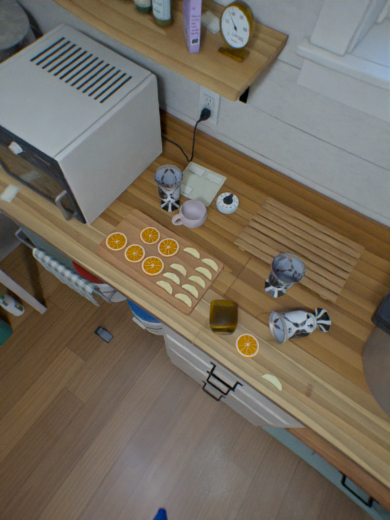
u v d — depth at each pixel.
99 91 0.917
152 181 1.170
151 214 1.110
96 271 1.014
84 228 1.079
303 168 1.023
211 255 1.048
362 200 0.988
